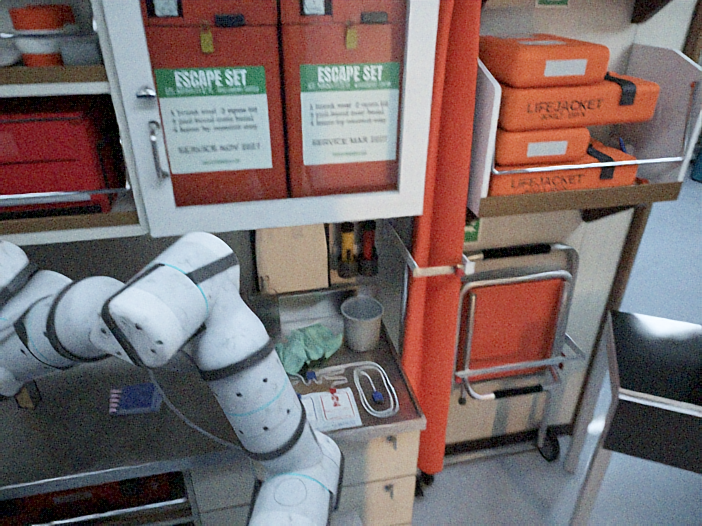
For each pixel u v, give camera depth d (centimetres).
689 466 144.1
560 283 174.1
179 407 131.5
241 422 72.6
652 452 146.2
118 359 147.5
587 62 113.3
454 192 128.3
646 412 140.9
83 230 103.5
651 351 156.0
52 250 139.1
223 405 72.3
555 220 168.7
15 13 95.3
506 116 116.4
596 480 161.6
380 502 143.6
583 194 129.0
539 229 169.2
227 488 128.2
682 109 130.0
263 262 152.2
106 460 117.3
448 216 132.2
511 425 215.1
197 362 69.6
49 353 69.1
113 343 60.9
